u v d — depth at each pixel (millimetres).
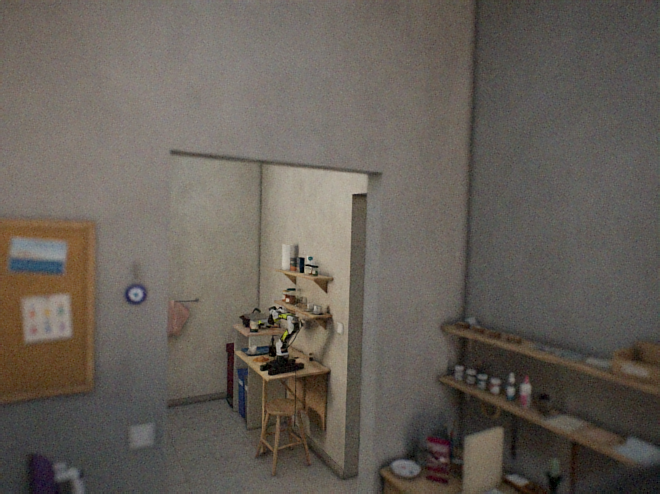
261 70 1699
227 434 3960
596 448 1508
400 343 2076
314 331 3733
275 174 4532
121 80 1473
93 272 1442
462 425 2264
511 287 2011
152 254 1542
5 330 1341
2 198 1335
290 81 1758
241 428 4086
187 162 4507
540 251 1884
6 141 1333
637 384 1398
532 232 1919
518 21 1990
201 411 4437
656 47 1507
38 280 1375
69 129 1409
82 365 1443
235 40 1647
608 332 1637
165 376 1581
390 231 2021
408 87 2033
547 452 1848
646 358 1507
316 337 3700
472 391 1993
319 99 1821
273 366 3380
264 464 3474
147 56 1507
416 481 1931
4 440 1363
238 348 4443
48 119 1381
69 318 1418
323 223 3608
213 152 1627
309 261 3676
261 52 1696
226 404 4630
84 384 1448
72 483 1371
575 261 1749
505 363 2036
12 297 1346
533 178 1917
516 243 1990
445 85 2137
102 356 1482
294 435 3627
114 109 1467
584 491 567
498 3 2088
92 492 1486
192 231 4561
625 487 583
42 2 1360
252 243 4871
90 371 1450
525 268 1948
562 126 1802
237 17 1647
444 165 2156
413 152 2063
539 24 1898
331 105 1849
